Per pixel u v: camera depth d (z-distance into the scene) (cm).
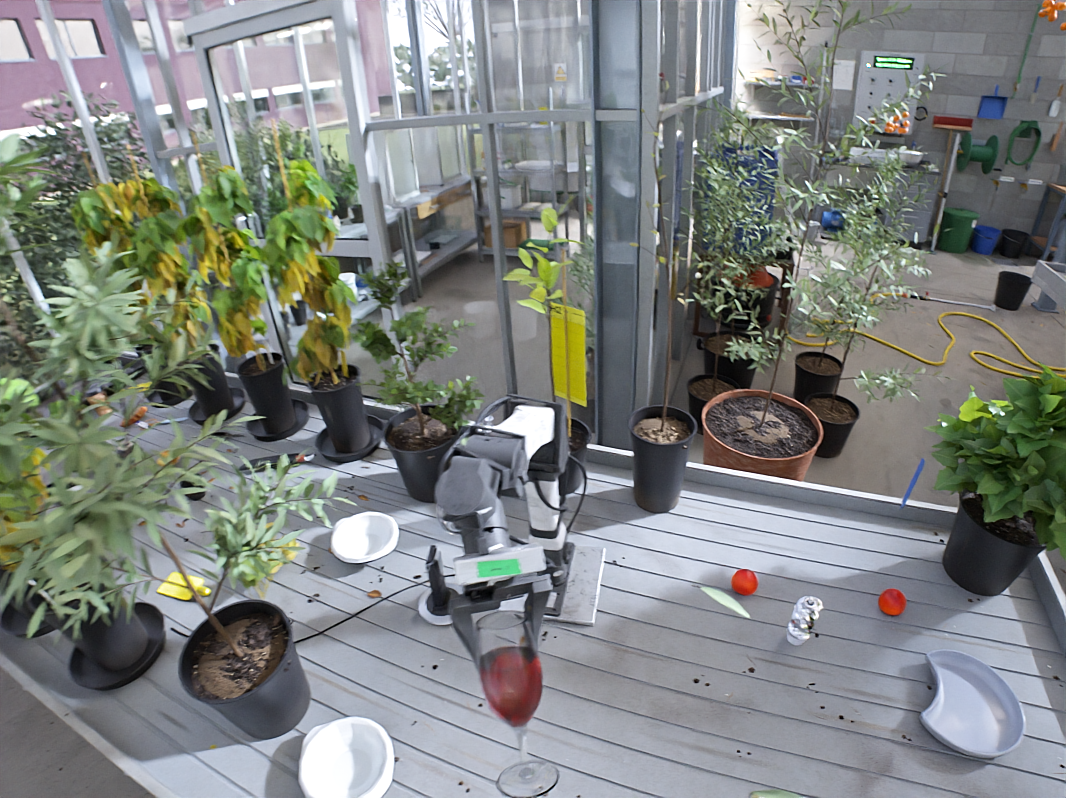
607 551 124.5
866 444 267.2
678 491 131.8
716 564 119.3
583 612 109.2
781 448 208.0
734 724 87.5
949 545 108.3
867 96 498.5
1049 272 259.6
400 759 85.1
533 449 80.4
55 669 97.4
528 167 479.1
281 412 168.5
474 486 58.3
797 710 88.3
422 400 120.9
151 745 85.1
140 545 129.2
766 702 90.3
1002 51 445.9
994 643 93.4
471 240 535.1
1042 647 91.2
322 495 145.2
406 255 439.2
